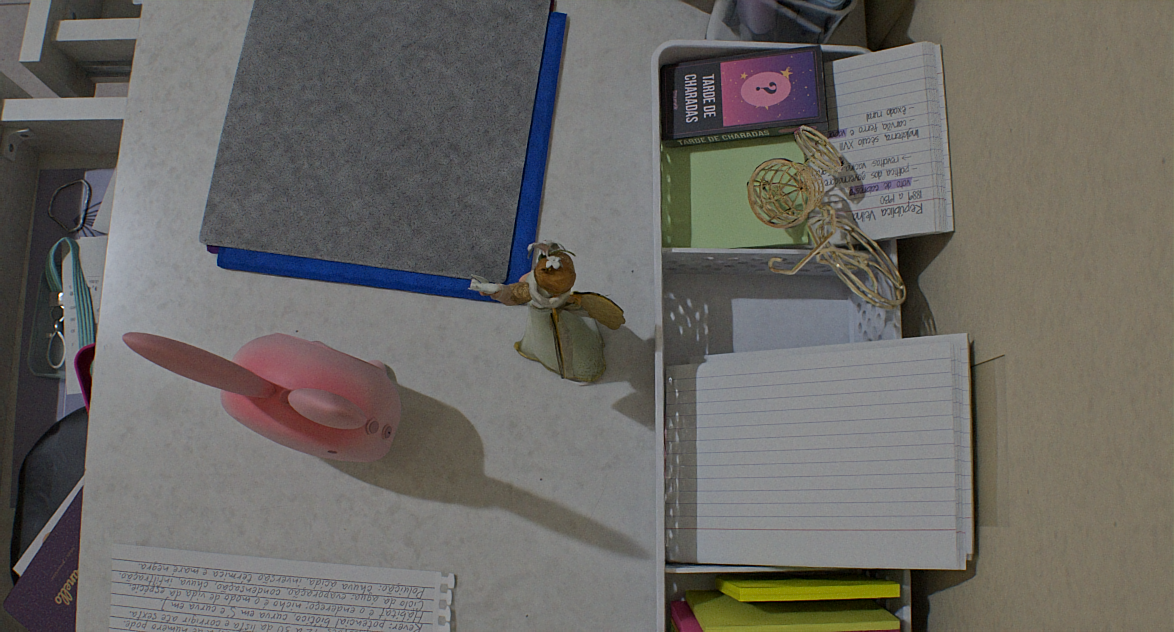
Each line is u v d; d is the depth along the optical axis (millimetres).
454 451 554
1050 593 371
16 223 650
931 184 491
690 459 523
